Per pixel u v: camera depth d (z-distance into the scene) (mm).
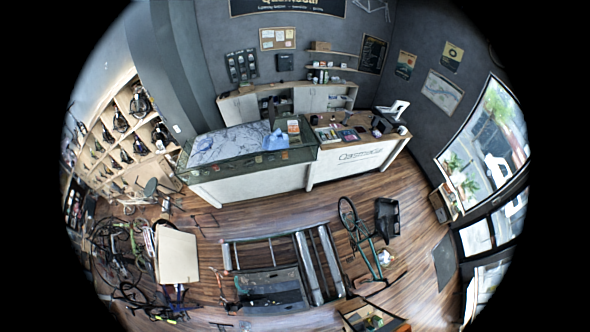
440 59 787
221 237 1548
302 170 1586
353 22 1353
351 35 1630
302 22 1384
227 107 2254
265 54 1838
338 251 1463
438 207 1523
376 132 1308
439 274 848
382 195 1900
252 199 1906
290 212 1798
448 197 1365
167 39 480
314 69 2295
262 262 1391
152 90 738
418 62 1310
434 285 761
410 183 2002
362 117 1544
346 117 1326
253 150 1120
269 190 1815
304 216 1763
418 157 2209
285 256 1448
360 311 803
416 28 774
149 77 603
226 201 1812
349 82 2575
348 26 1450
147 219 1500
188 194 1909
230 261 1278
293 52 1910
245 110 2438
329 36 1669
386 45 1723
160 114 1012
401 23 986
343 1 933
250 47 1644
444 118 1303
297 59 2052
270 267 1288
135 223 1085
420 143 2077
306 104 2670
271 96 1162
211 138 1232
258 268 1340
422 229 1458
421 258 1170
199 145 1189
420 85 1566
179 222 1596
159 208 1684
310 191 1983
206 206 1806
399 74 1959
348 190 1979
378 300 949
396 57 1766
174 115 1130
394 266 1217
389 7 786
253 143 1171
